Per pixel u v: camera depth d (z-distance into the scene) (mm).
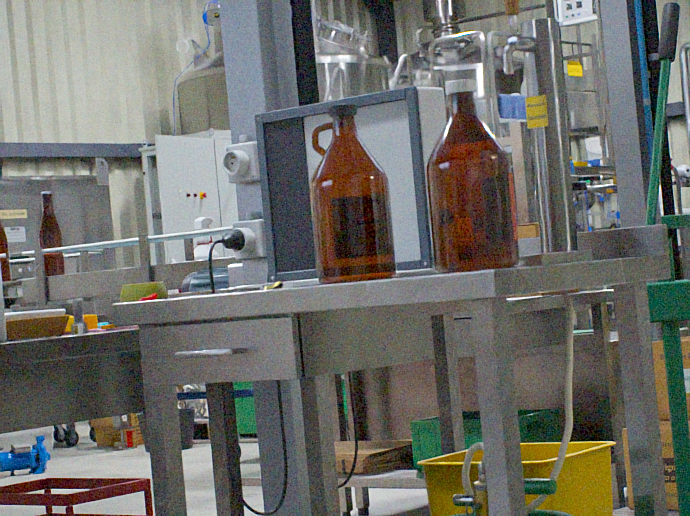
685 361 5320
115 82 15413
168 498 2937
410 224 3032
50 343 3047
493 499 2507
